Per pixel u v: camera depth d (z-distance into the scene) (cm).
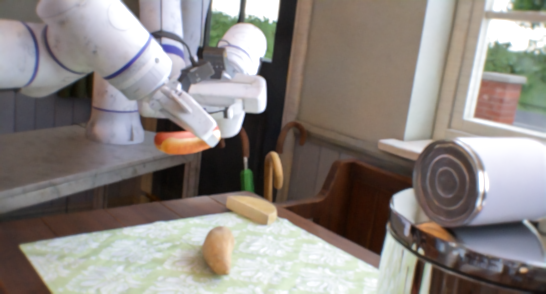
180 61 122.3
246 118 230.1
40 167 146.1
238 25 122.0
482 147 46.4
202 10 161.0
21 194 129.6
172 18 126.0
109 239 106.0
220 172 246.5
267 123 219.5
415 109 168.2
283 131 191.6
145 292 87.5
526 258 42.7
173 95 79.0
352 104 183.9
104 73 80.6
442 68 172.3
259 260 104.6
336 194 175.2
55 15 74.3
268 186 167.0
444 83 173.3
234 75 109.0
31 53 78.9
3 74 76.7
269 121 218.5
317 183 198.6
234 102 100.3
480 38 165.5
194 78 87.7
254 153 227.3
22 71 78.7
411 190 58.7
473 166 45.1
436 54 168.4
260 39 120.8
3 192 124.7
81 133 190.6
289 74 205.8
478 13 164.9
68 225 110.5
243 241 112.9
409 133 169.3
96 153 166.9
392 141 165.9
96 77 179.4
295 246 113.5
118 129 180.1
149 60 81.0
